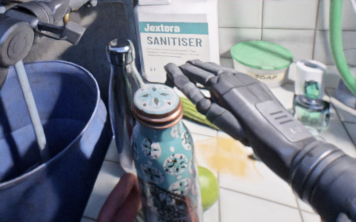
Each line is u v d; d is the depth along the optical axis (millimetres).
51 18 470
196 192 361
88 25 960
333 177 266
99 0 861
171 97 333
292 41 761
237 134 316
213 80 343
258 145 302
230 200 494
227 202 492
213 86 339
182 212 355
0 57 383
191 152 342
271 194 497
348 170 264
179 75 362
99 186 540
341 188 258
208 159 558
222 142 587
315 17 721
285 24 748
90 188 700
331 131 590
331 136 581
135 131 359
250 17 767
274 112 317
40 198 624
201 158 562
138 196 470
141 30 705
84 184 683
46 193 629
